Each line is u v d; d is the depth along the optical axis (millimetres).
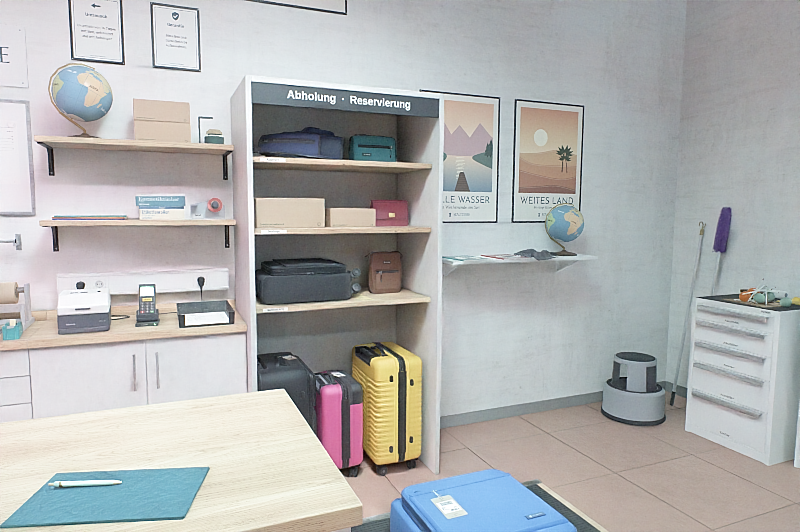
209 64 2952
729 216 3935
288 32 3097
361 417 2997
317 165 2812
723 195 4010
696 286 4240
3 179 2634
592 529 1773
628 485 2969
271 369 2795
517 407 3954
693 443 3507
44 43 2657
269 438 1316
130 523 959
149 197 2733
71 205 2765
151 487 1072
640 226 4265
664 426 3780
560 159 3904
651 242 4326
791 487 2957
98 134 2781
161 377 2585
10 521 954
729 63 3933
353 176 3306
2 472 1140
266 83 2524
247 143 2512
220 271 3007
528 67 3733
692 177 4238
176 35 2871
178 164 2940
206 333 2626
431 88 3470
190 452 1238
